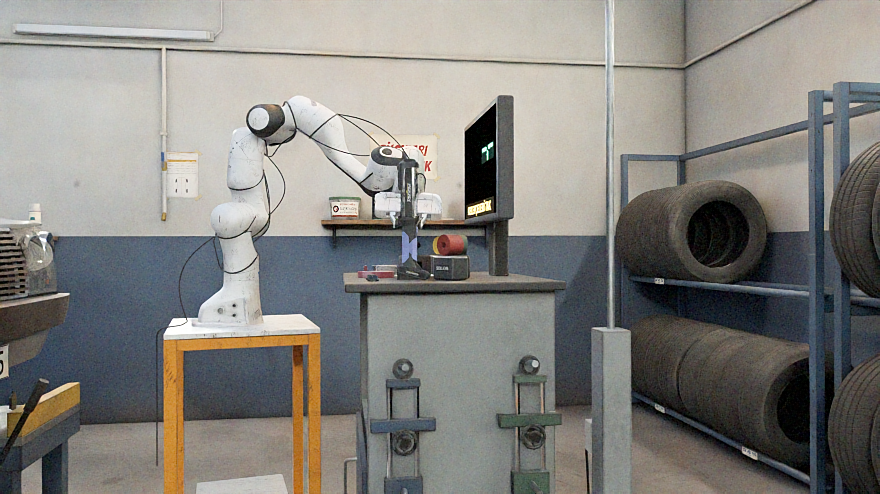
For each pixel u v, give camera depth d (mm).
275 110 2072
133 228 4323
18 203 4224
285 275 4459
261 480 2304
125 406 4311
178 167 4362
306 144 4483
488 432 1837
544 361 1861
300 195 4476
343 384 4512
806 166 3609
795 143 3696
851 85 2578
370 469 1790
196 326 2076
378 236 4550
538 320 1859
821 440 2708
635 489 3095
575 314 4748
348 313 4518
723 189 3773
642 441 3861
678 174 4624
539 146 4715
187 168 4370
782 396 3602
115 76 4310
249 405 4423
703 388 3442
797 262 3683
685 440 3878
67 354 4262
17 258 2285
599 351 1758
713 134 4507
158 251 4344
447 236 1886
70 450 3729
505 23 4683
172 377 1903
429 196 2011
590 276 4765
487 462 1836
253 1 4436
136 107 4328
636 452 3654
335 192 4509
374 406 1793
